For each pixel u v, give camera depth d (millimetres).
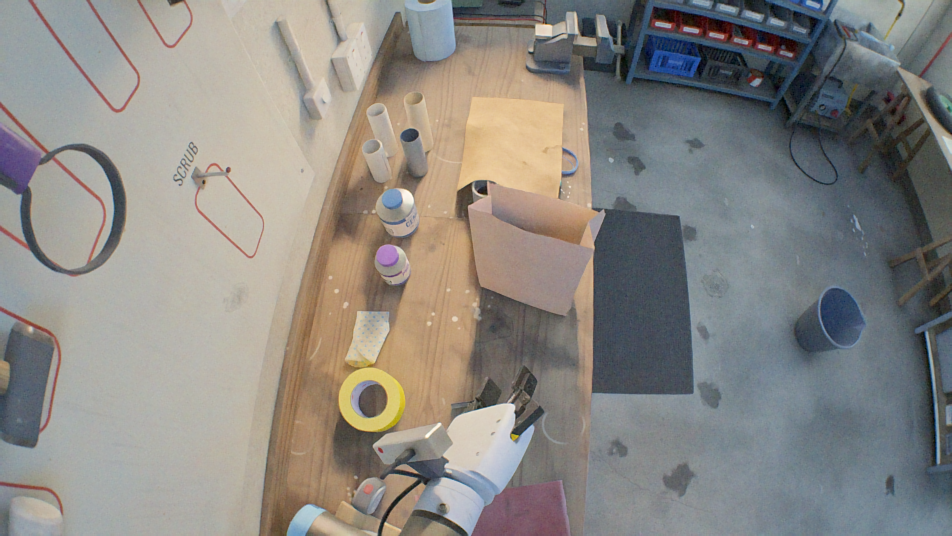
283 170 728
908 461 1405
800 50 2182
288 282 845
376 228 1030
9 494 168
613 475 1563
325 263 982
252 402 652
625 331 1814
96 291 325
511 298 939
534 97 1205
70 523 235
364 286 967
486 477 388
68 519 234
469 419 476
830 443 1525
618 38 1205
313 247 934
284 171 732
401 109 1197
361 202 1063
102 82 295
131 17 308
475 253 791
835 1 1538
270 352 776
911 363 1638
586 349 895
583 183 1072
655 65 2393
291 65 748
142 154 380
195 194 491
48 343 217
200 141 486
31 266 236
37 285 244
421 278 972
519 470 793
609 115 2349
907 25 1639
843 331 1615
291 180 763
